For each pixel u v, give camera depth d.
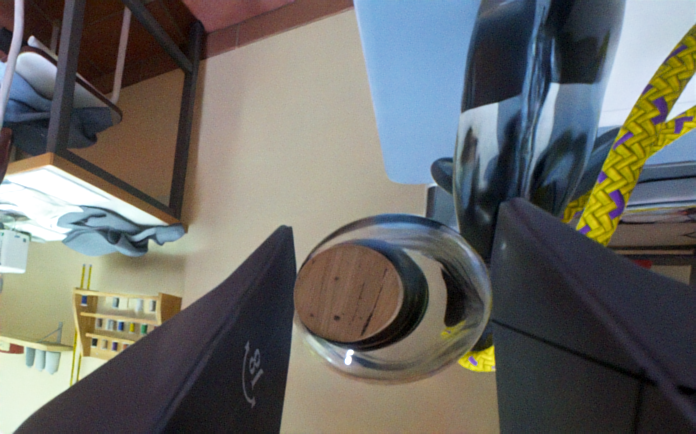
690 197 0.316
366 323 0.056
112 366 0.055
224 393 0.055
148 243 1.485
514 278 0.056
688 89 0.201
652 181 0.337
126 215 1.204
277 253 0.072
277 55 1.199
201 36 1.313
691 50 0.118
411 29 0.194
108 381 0.052
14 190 1.025
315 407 1.089
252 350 0.064
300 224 1.137
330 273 0.059
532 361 0.050
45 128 1.164
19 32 0.894
